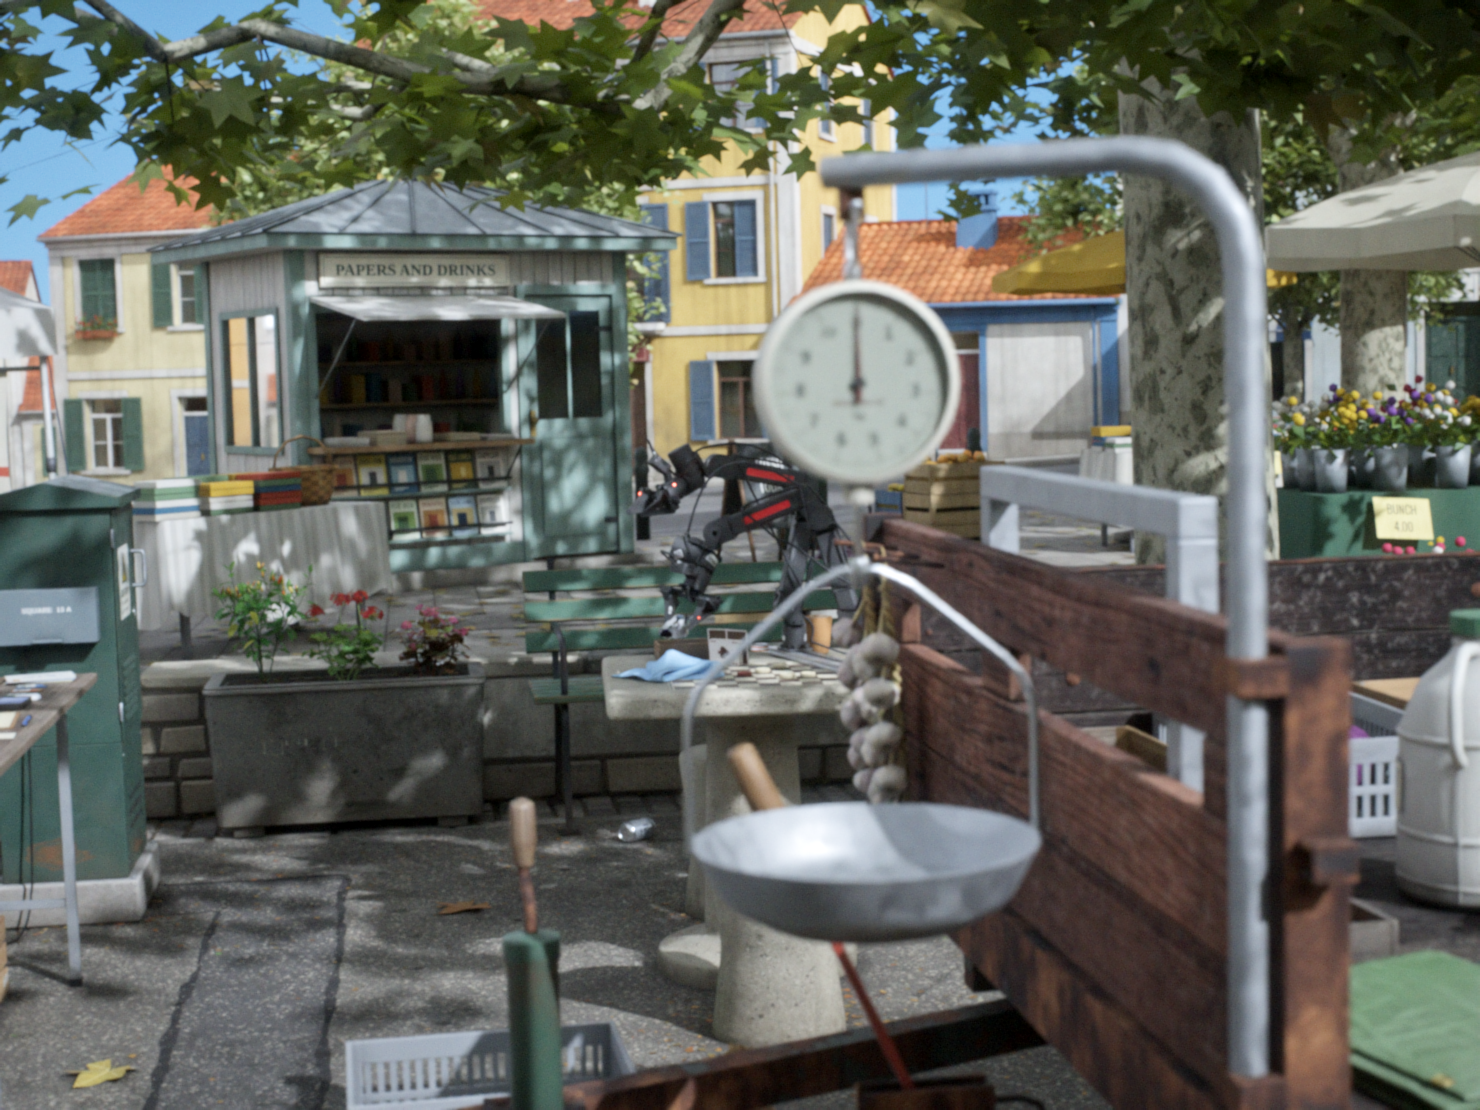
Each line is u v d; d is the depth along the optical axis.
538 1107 2.458
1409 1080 1.920
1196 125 7.059
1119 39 5.092
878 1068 2.815
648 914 5.953
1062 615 2.390
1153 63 6.166
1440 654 3.478
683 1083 2.673
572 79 7.364
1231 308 1.700
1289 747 1.718
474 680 7.095
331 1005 5.156
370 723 7.065
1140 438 7.306
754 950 4.753
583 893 6.210
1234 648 1.721
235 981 5.382
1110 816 2.248
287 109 7.709
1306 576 3.431
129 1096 4.526
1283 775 1.722
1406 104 6.825
